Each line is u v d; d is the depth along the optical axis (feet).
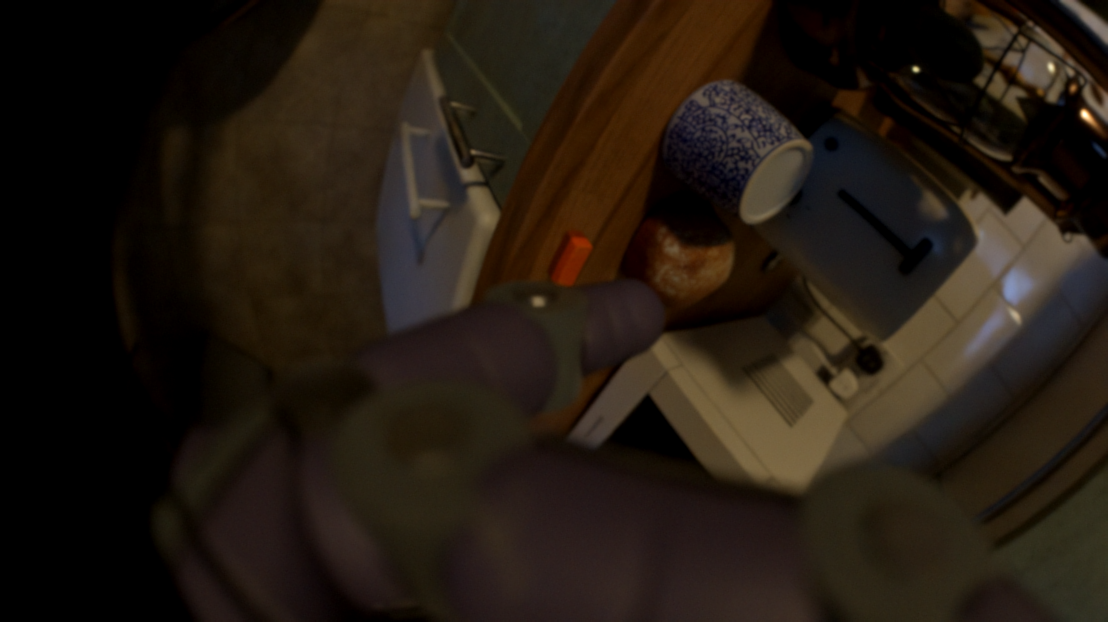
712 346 1.556
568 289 0.217
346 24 1.137
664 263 0.832
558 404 0.197
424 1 1.468
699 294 0.911
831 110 0.894
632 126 0.614
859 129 0.856
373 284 3.056
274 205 1.580
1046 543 0.665
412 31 1.605
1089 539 0.540
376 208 2.529
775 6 0.528
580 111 0.525
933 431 1.795
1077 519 0.593
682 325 1.606
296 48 0.928
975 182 0.872
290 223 1.824
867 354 1.875
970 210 1.584
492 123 0.871
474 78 1.003
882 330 0.892
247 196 1.277
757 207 0.705
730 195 0.643
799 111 0.877
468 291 0.932
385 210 2.020
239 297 1.617
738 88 0.619
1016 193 0.727
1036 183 0.506
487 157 0.761
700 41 0.528
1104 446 0.612
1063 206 0.441
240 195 1.204
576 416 1.652
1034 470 0.958
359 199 2.318
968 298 1.646
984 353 1.598
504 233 0.686
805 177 0.714
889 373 1.869
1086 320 1.153
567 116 0.543
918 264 0.725
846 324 2.118
